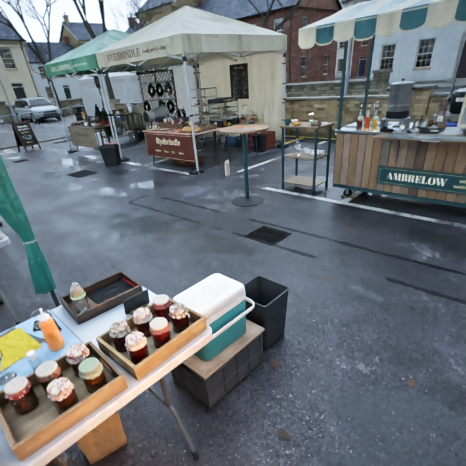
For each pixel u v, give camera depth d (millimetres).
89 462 1695
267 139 8007
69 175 7516
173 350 1286
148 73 10545
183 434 1649
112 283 1769
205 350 1830
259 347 2140
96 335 1427
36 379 1188
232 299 1843
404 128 3862
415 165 3922
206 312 1719
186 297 1840
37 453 981
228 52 6640
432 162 3789
